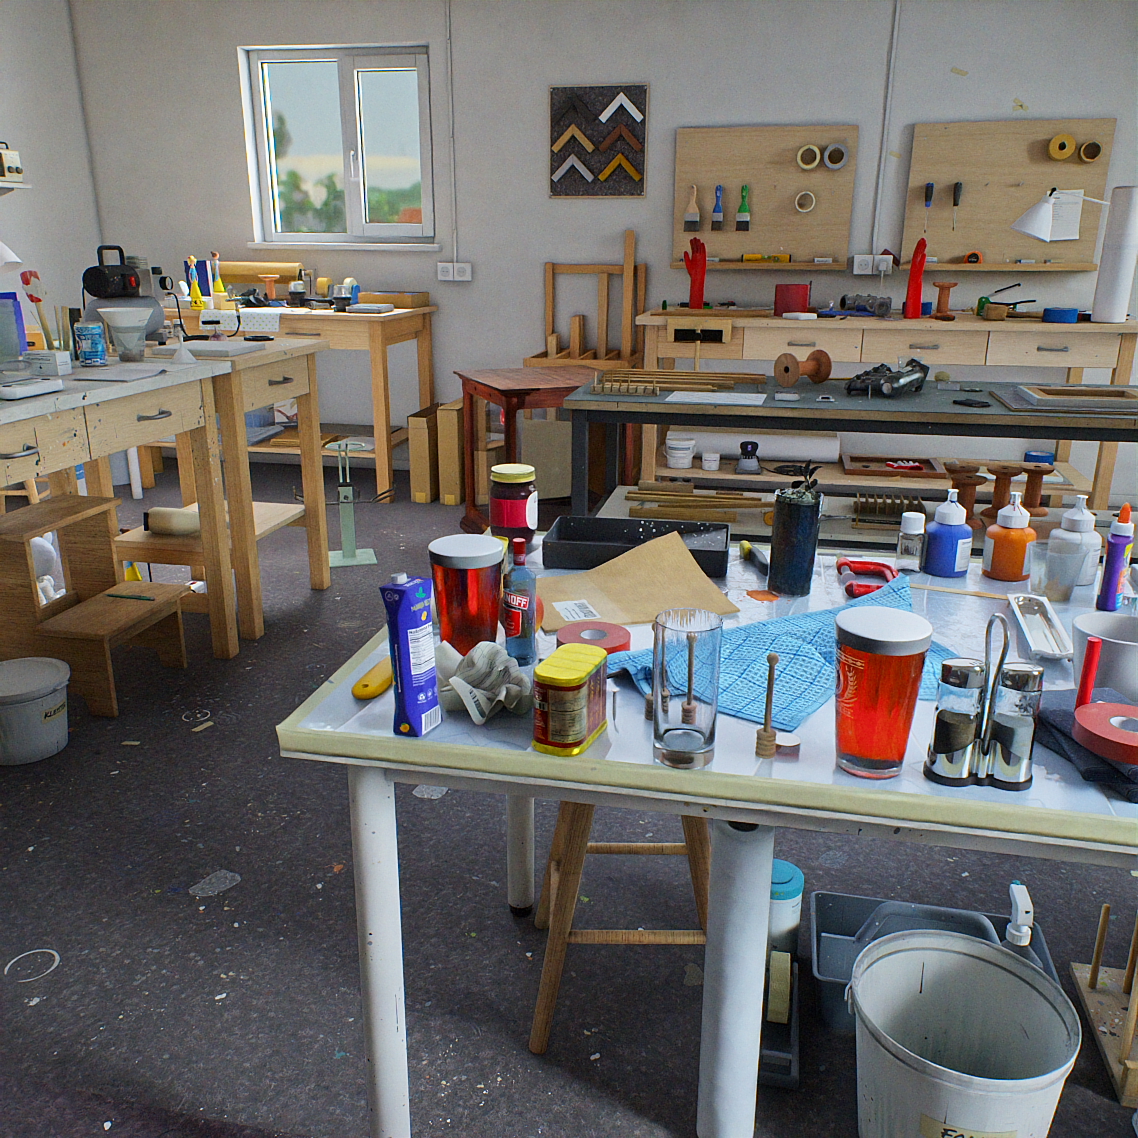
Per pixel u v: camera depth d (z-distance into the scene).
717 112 4.824
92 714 2.761
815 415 2.703
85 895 2.016
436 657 1.198
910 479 4.519
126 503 4.938
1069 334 4.098
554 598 1.475
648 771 1.003
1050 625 1.369
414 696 1.058
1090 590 1.536
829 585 1.551
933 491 5.122
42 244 5.220
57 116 5.272
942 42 4.558
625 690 1.187
